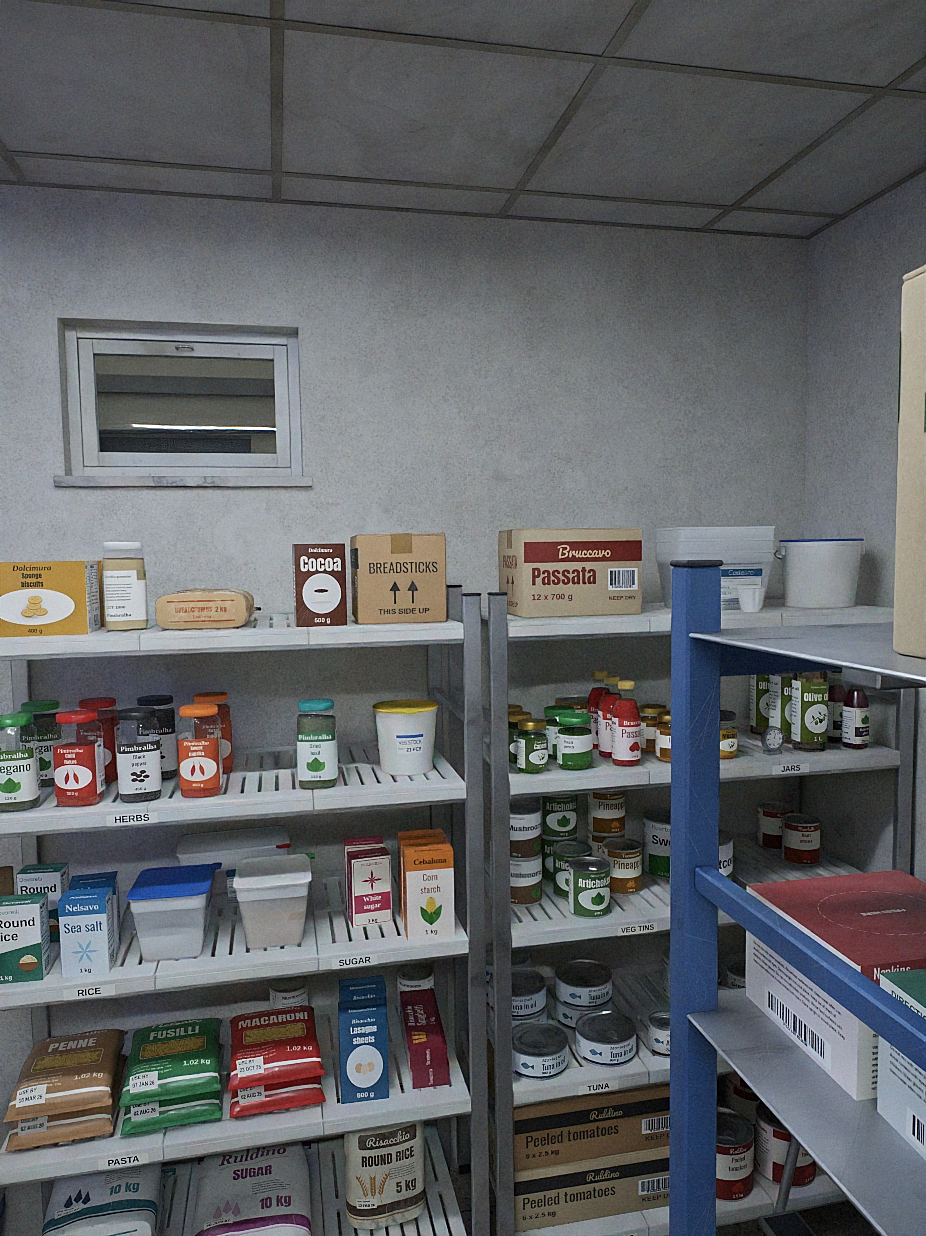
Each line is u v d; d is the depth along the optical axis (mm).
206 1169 2203
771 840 2508
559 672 2508
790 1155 2077
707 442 2552
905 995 631
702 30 1531
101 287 2171
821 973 615
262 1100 1943
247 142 1918
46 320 2150
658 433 2518
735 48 1588
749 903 717
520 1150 2089
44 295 2144
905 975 657
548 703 2508
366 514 2355
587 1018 2218
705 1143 827
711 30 1531
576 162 2044
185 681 2287
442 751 2416
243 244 2235
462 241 2354
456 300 2363
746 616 2053
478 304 2377
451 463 2394
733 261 2527
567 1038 2122
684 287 2501
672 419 2523
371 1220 2116
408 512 2379
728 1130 2239
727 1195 2194
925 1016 610
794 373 2596
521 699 2490
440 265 2347
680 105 1788
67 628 1771
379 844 2125
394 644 1882
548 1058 2055
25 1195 2299
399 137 1907
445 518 2402
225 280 2232
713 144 1963
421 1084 2034
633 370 2487
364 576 1912
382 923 2050
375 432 2343
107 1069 1927
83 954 1814
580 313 2440
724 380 2549
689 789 795
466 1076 2505
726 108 1803
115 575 1834
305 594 1871
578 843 2255
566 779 1986
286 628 1848
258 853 2146
